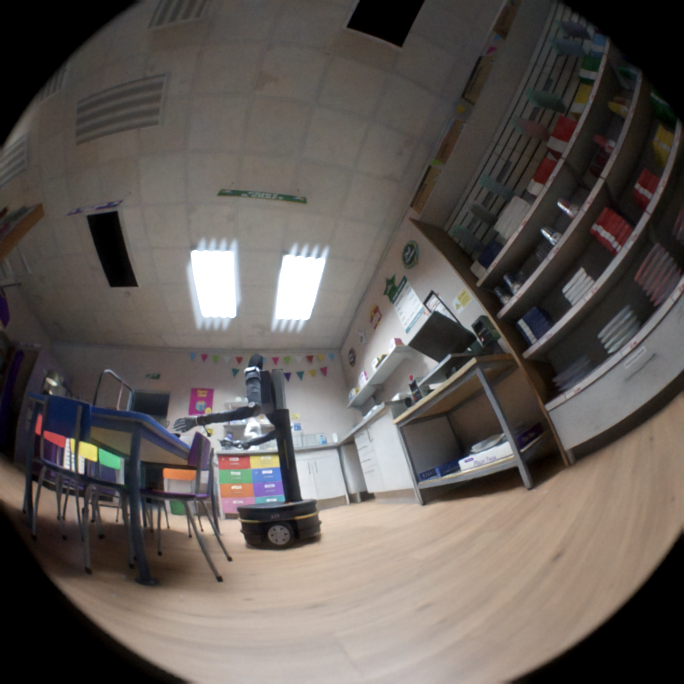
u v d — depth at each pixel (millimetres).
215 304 3047
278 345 4299
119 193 1433
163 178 1578
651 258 332
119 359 2962
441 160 1529
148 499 2657
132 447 475
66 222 1212
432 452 1661
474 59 1052
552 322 932
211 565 398
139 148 1199
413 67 1228
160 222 1932
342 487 2583
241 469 2347
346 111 1596
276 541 856
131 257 2038
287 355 4354
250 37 743
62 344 2374
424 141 1942
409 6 558
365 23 771
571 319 803
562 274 971
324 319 4005
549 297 1091
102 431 593
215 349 3908
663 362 279
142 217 1784
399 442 1677
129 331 2971
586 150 562
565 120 527
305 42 924
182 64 720
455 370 1211
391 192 2424
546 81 576
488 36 703
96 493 483
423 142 1952
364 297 3664
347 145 1895
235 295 3021
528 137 973
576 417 635
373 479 2027
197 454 695
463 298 1827
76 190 1051
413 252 2467
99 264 1900
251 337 3932
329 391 4129
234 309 3223
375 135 1845
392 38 920
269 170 1932
